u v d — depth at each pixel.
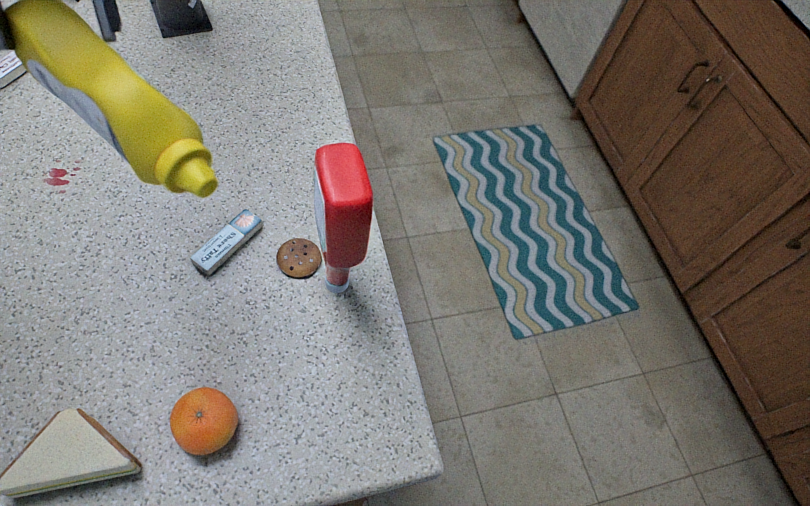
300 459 0.540
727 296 1.520
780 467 1.434
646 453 1.529
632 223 1.970
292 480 0.529
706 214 1.553
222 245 0.636
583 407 1.575
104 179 0.680
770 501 1.507
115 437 0.527
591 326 1.721
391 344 0.618
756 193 1.388
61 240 0.628
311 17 0.902
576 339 1.689
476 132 2.097
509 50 2.398
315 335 0.611
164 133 0.366
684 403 1.626
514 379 1.591
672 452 1.541
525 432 1.513
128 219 0.655
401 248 1.774
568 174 2.053
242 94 0.789
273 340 0.601
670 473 1.509
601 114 1.955
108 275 0.613
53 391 0.541
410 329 1.628
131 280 0.614
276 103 0.789
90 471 0.474
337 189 0.461
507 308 1.708
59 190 0.662
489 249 1.816
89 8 0.839
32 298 0.587
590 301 1.765
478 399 1.544
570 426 1.540
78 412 0.497
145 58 0.800
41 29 0.369
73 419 0.493
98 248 0.629
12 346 0.558
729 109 1.428
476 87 2.238
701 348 1.735
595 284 1.802
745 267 1.472
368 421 0.569
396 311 0.641
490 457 1.464
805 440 1.374
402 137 2.033
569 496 1.439
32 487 0.469
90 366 0.558
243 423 0.551
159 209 0.668
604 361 1.662
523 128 2.145
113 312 0.592
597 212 1.974
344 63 2.203
